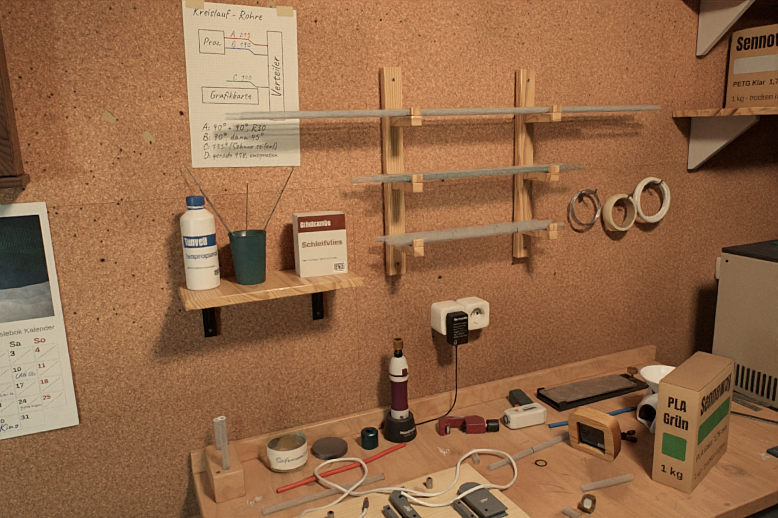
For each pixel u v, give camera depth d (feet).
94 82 3.434
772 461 3.980
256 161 3.885
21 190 3.384
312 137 4.015
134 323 3.768
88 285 3.618
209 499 3.746
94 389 3.742
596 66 4.871
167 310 3.836
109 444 3.841
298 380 4.301
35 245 3.453
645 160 5.278
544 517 3.484
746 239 6.034
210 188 3.805
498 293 4.888
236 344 4.064
